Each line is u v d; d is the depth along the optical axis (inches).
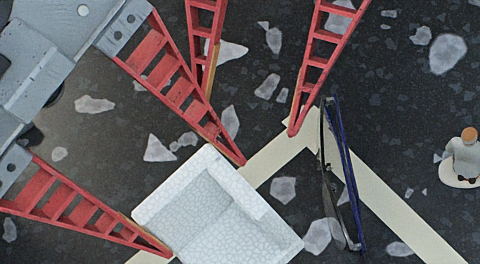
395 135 40.01
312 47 26.81
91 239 39.12
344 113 40.42
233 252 28.59
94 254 38.91
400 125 40.15
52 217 25.88
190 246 28.97
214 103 40.81
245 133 40.32
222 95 40.91
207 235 28.95
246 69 41.25
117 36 25.02
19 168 25.01
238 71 41.24
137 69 25.62
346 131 40.16
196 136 40.36
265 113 40.57
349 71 41.03
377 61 41.12
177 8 42.33
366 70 41.01
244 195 26.80
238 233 28.73
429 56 41.10
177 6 42.36
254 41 41.66
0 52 21.80
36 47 21.44
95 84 41.32
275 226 27.20
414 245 38.47
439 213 38.87
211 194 28.23
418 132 40.02
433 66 40.94
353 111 40.43
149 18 25.77
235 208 28.99
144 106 40.90
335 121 40.32
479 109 40.23
